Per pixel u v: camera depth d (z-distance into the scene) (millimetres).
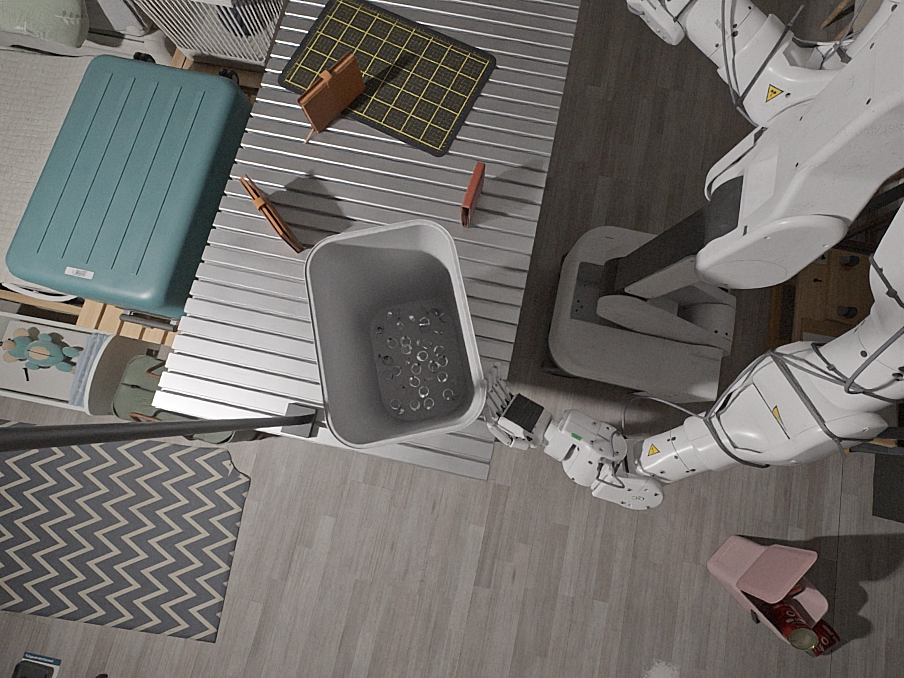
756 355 1605
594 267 1307
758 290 1650
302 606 1462
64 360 1459
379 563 1485
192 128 994
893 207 1708
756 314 1633
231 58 1270
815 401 460
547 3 945
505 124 888
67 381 1470
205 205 997
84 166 978
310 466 1545
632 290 1029
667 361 1224
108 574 1482
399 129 885
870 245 1644
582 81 1822
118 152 984
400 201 859
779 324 1606
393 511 1515
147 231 946
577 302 1423
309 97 801
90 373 1361
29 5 1072
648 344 1233
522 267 832
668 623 1444
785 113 584
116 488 1533
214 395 792
